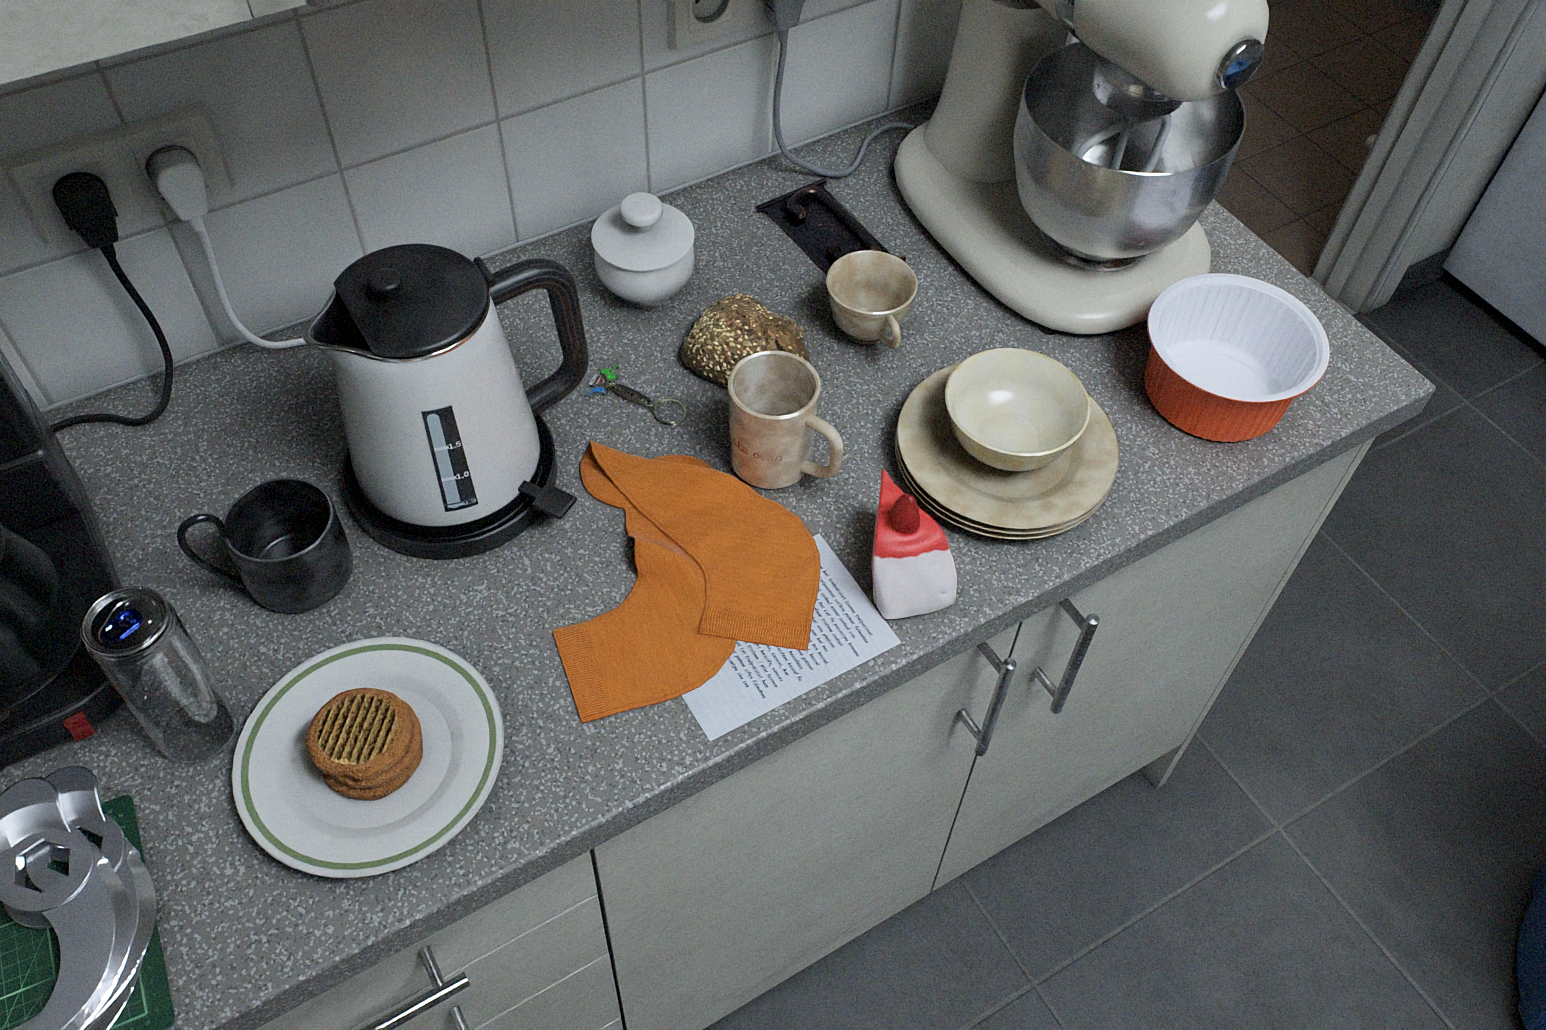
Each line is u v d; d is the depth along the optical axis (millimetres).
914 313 1321
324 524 1120
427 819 974
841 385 1260
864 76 1451
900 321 1261
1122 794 2008
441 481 1068
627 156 1354
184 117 1075
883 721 1220
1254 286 1250
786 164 1451
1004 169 1384
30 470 1037
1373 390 1277
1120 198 1184
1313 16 3249
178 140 1083
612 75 1273
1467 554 2298
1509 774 2051
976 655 1224
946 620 1106
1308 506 1421
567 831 986
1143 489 1196
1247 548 1415
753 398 1182
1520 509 2360
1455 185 2461
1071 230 1239
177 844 972
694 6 1266
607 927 1227
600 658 1071
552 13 1191
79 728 1000
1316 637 2187
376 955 950
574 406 1234
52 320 1152
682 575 1106
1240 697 2115
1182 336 1297
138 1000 904
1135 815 1989
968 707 1314
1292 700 2115
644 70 1289
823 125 1471
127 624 902
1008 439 1183
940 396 1217
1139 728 1711
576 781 1010
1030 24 1266
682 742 1032
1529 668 2165
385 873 963
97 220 1066
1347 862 1957
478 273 1023
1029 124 1208
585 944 1223
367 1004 1064
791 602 1108
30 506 1061
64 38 671
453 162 1249
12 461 1026
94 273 1140
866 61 1436
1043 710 1447
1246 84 3081
